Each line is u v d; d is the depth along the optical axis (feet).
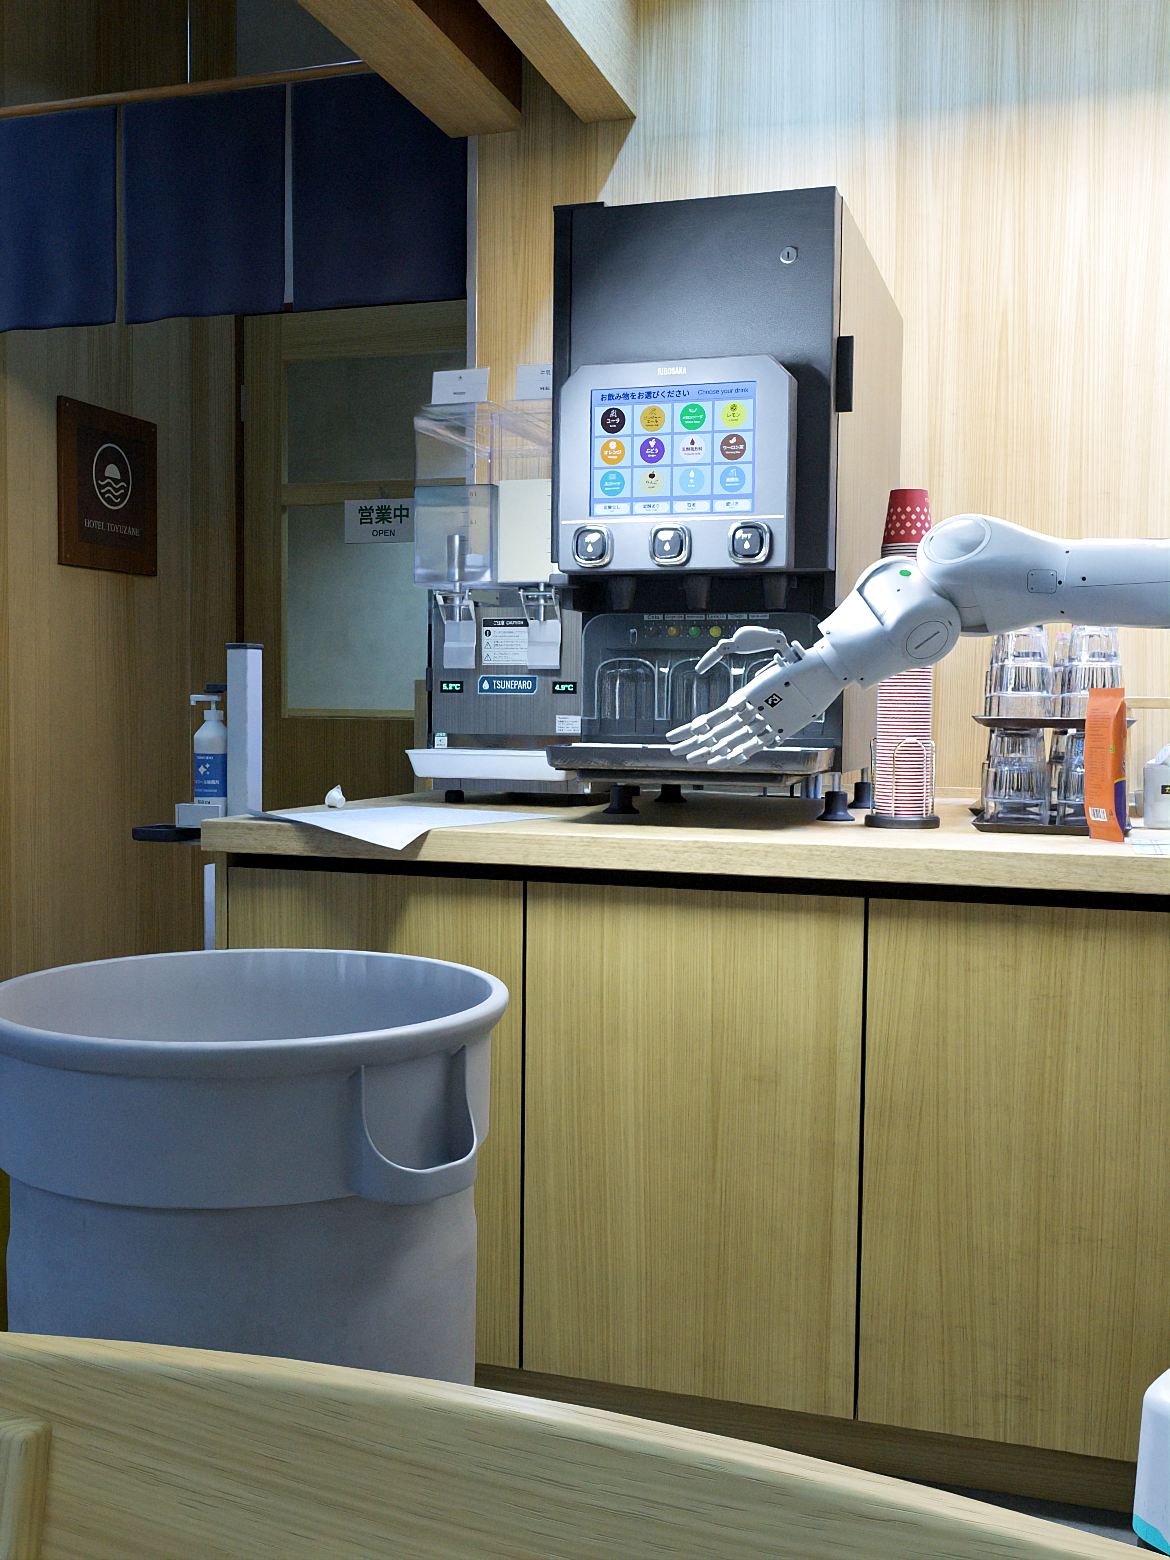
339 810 7.964
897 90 9.419
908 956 6.369
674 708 7.470
